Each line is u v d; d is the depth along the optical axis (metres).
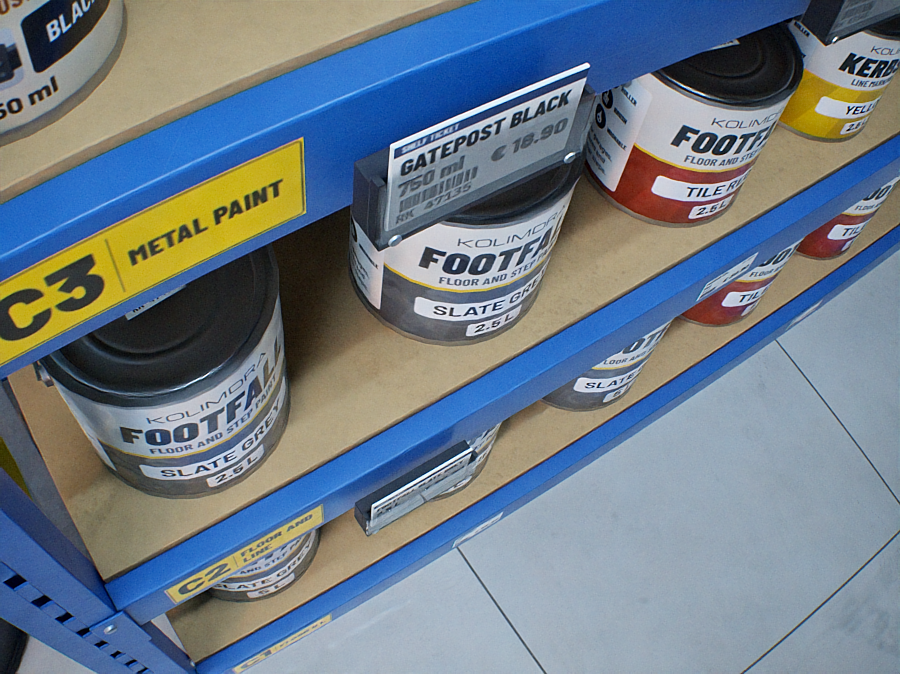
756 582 1.210
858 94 0.797
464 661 1.132
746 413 1.331
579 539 1.221
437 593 1.171
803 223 0.839
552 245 0.666
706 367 1.205
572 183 0.596
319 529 1.036
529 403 0.769
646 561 1.213
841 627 1.184
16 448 0.785
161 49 0.308
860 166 0.859
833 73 0.780
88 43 0.281
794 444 1.314
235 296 0.541
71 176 0.284
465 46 0.325
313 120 0.308
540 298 0.744
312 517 0.677
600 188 0.796
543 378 0.732
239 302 0.539
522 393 0.731
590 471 1.268
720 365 1.208
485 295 0.655
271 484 0.652
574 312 0.740
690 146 0.696
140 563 0.621
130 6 0.318
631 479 1.268
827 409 1.347
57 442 0.650
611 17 0.358
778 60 0.686
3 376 0.316
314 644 1.125
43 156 0.282
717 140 0.685
